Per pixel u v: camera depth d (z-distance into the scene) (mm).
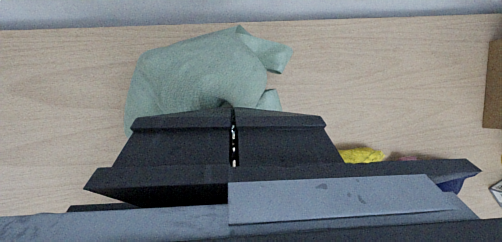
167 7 269
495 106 383
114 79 286
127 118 253
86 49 276
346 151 323
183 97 116
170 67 139
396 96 365
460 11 385
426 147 391
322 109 345
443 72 375
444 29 363
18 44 263
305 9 314
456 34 369
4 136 274
